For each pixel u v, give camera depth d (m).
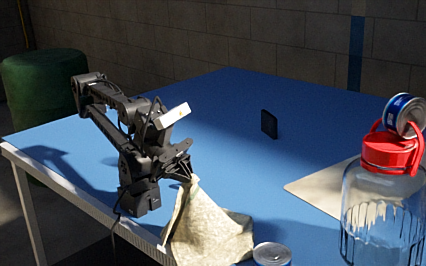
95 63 4.385
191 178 1.074
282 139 1.684
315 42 2.485
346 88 2.430
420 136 0.886
